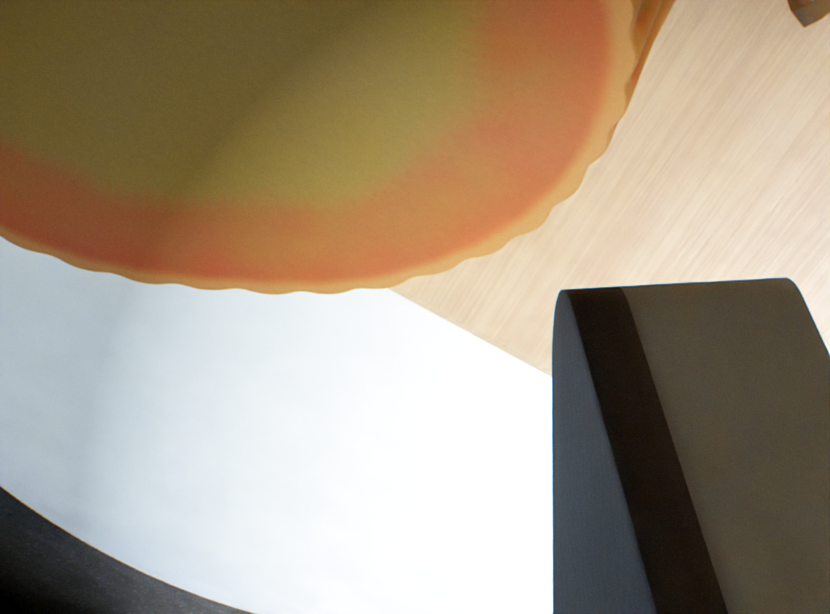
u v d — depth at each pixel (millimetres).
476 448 670
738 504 54
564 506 68
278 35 130
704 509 54
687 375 59
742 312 62
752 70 186
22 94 136
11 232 147
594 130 135
